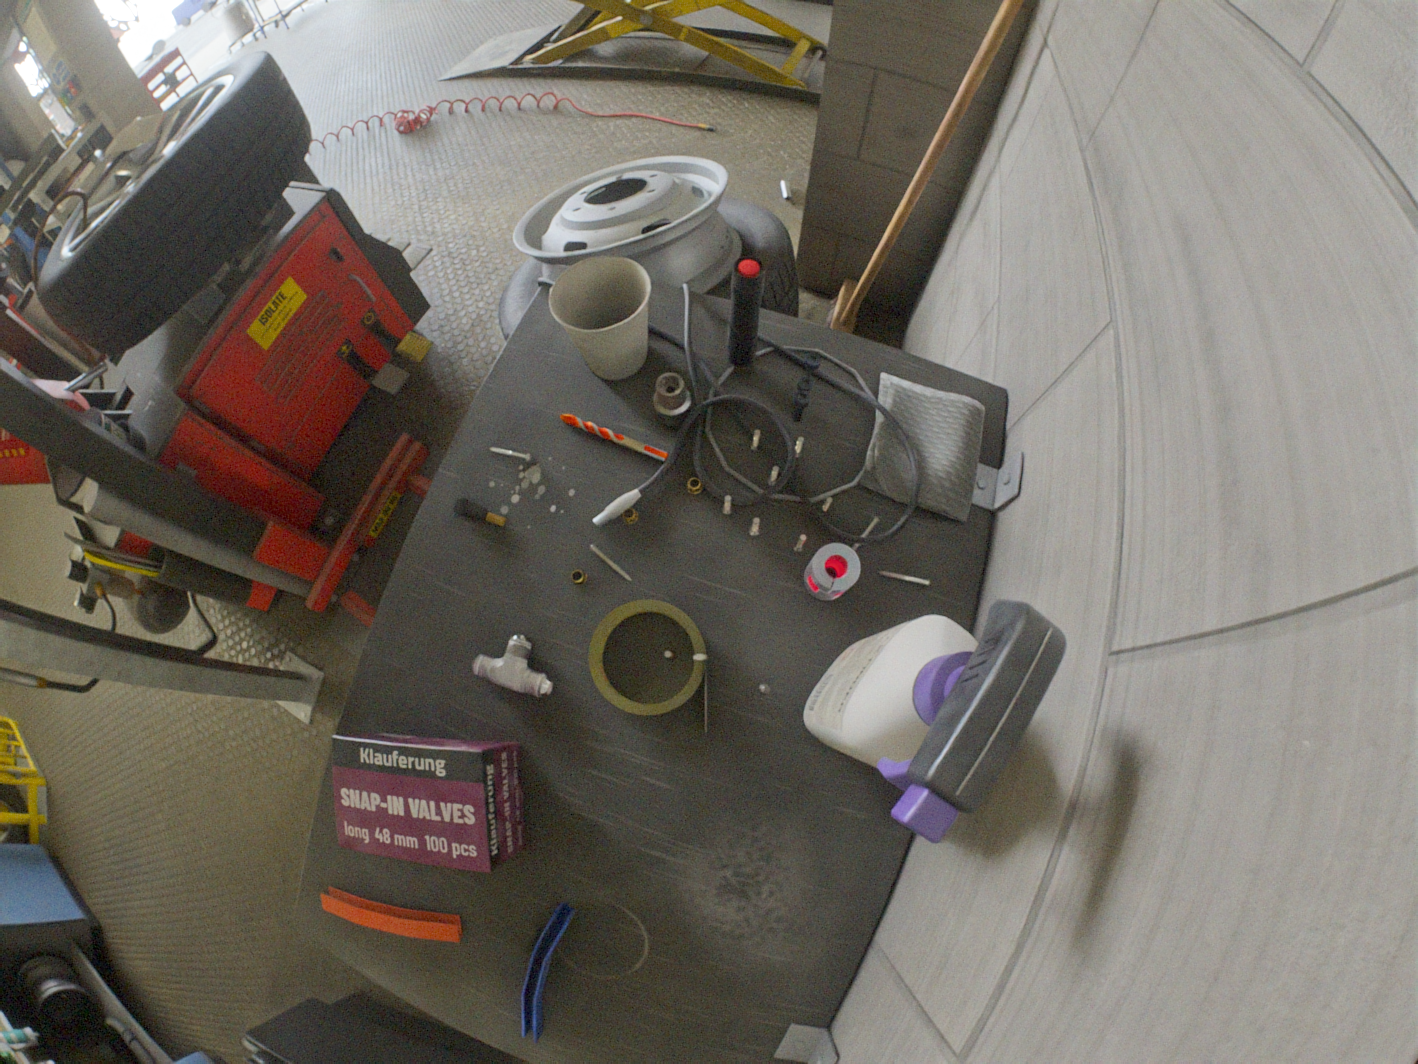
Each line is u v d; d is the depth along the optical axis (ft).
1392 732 0.175
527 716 1.286
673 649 1.338
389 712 1.281
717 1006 1.037
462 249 4.838
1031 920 0.608
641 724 1.281
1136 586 0.709
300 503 3.608
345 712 1.277
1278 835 0.271
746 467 1.483
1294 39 0.221
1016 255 1.727
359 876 1.126
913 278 3.992
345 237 3.130
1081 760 0.694
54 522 4.032
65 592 3.714
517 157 5.317
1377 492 0.259
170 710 3.384
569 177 5.135
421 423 4.211
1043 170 1.509
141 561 2.127
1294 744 0.303
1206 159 0.570
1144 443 0.774
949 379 1.568
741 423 1.510
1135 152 0.844
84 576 1.826
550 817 1.206
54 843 2.544
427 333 4.507
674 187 3.071
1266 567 0.428
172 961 2.425
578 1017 1.020
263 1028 1.582
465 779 1.010
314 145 5.960
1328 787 0.233
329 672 3.570
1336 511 0.322
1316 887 0.186
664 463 1.469
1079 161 1.185
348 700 1.288
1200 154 0.587
